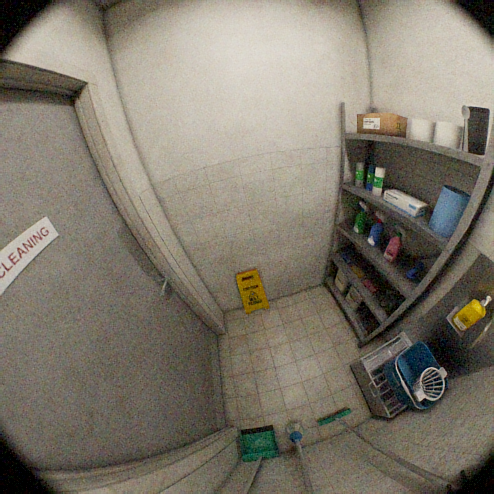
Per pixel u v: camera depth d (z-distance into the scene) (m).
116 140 0.458
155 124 0.585
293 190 0.982
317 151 0.838
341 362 1.042
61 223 0.266
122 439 0.173
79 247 0.330
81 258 0.332
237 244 1.164
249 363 1.210
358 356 1.033
